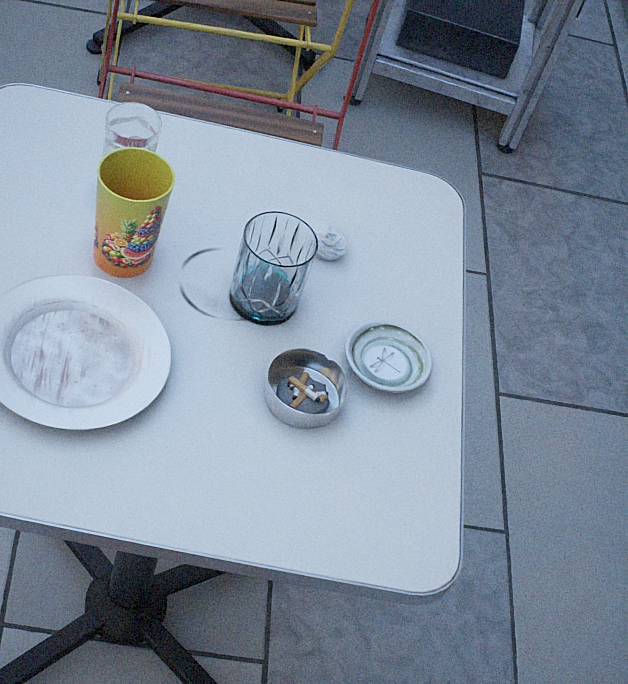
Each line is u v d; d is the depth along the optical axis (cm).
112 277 138.4
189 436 127.8
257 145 156.6
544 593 214.1
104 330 133.0
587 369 248.5
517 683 202.3
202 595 200.1
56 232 140.6
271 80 282.0
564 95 303.1
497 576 214.3
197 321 137.2
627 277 267.7
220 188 150.5
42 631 190.2
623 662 208.9
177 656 186.9
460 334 144.4
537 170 282.9
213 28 215.2
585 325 255.9
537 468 230.5
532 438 234.6
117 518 120.1
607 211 279.7
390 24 279.7
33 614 191.6
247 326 138.3
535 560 217.9
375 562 123.4
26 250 138.1
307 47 218.1
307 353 134.6
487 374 241.9
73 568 198.0
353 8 306.1
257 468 127.2
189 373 132.6
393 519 126.9
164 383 128.6
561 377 245.7
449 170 276.1
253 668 194.2
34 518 118.2
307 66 286.0
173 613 197.1
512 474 228.4
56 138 149.8
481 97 274.0
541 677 203.9
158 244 142.8
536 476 229.3
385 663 199.6
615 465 235.0
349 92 204.1
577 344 252.1
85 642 190.7
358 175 157.1
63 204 143.5
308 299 142.6
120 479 122.9
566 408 241.0
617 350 253.6
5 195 142.4
